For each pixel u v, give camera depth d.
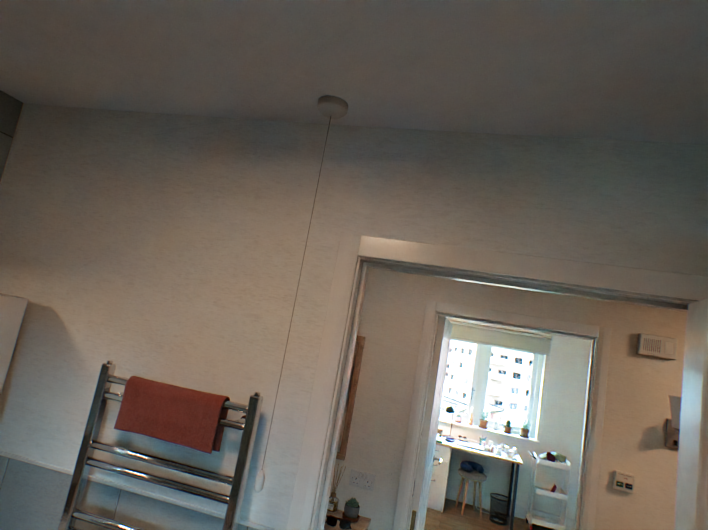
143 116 1.631
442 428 6.306
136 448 1.412
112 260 1.553
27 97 1.699
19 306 1.478
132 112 1.644
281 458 1.307
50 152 1.694
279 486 1.294
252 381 1.367
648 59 0.933
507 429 6.135
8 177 1.717
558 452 5.946
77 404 1.485
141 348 1.469
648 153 1.232
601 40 0.902
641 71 0.971
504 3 0.850
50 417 1.498
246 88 1.330
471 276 1.316
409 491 2.712
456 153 1.350
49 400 1.510
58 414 1.493
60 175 1.666
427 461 3.027
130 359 1.471
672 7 0.800
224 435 1.357
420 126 1.370
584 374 6.036
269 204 1.459
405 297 2.920
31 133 1.730
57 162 1.679
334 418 1.317
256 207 1.467
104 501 1.405
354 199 1.397
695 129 1.149
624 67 0.967
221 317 1.426
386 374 2.862
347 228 1.385
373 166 1.402
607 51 0.929
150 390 1.330
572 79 1.033
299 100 1.344
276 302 1.394
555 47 0.941
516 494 5.968
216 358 1.406
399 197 1.366
